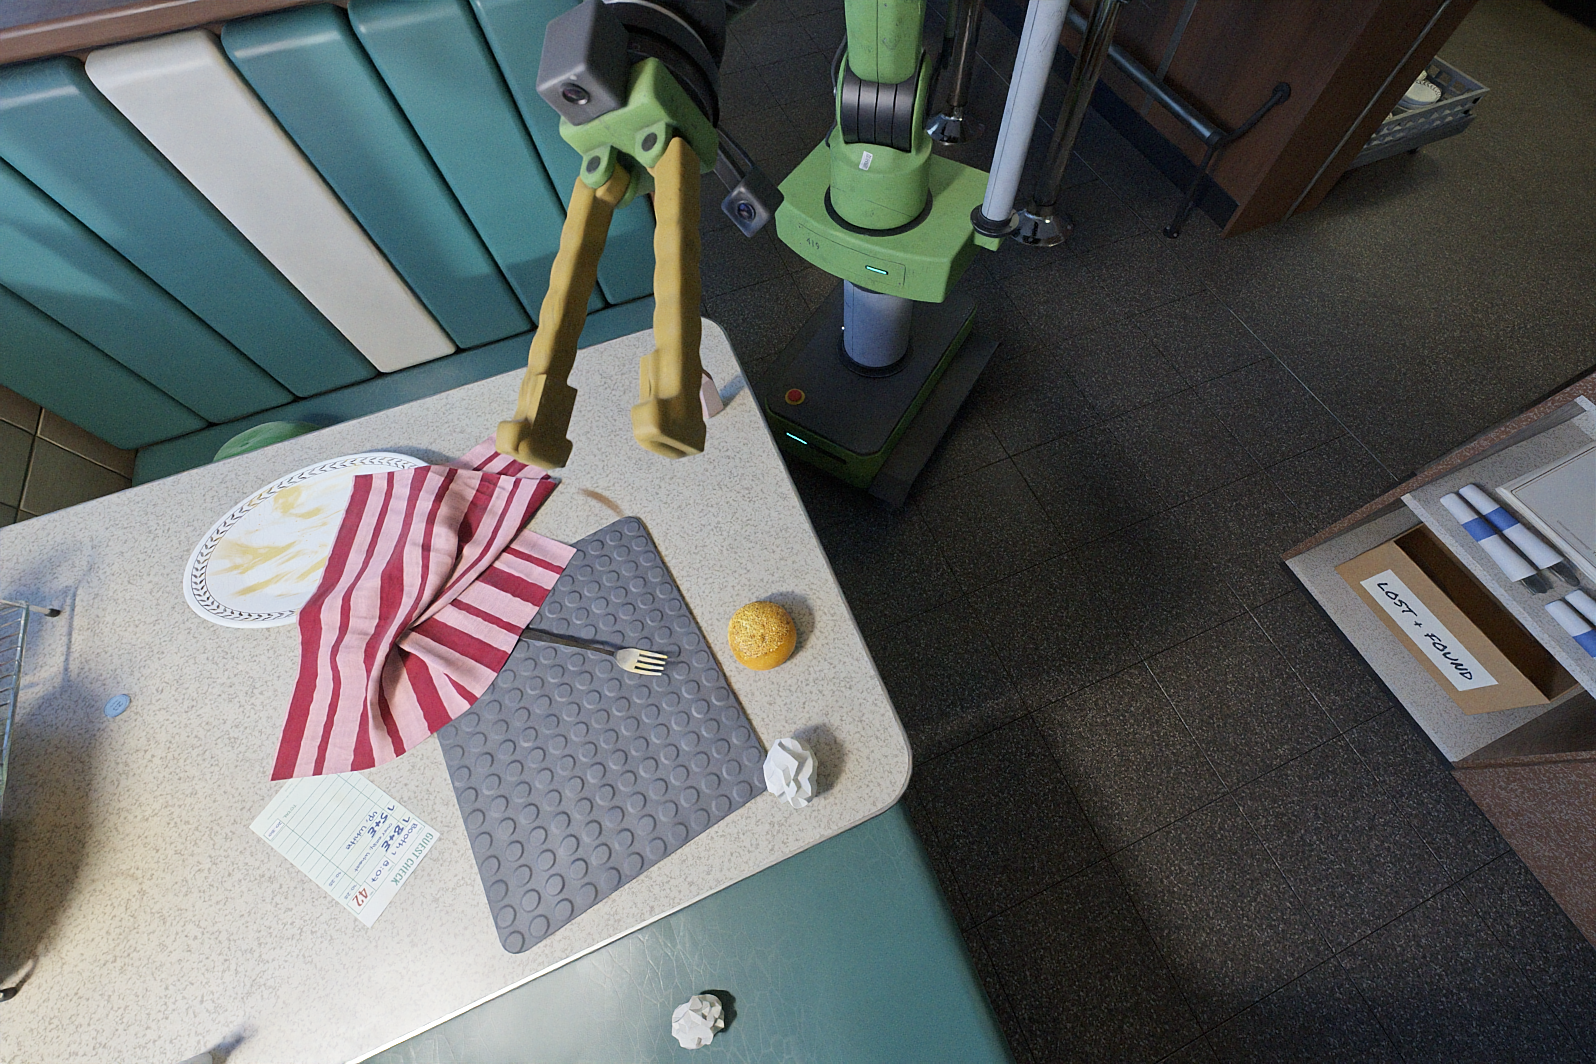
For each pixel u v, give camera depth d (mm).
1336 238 1993
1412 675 1245
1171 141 2045
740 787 579
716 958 758
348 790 586
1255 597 1438
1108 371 1755
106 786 591
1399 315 1836
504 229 1052
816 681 627
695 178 263
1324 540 1293
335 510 715
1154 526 1527
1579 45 2494
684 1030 701
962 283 1925
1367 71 1588
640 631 650
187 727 615
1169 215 2056
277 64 781
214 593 661
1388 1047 1062
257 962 525
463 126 911
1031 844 1211
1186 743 1293
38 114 736
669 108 257
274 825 573
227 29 759
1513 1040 1063
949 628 1415
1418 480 1057
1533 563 1025
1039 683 1355
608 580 678
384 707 616
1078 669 1367
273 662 645
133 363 994
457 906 542
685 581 680
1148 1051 1064
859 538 1524
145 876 556
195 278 933
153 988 518
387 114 865
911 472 1433
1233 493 1567
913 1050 715
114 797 587
